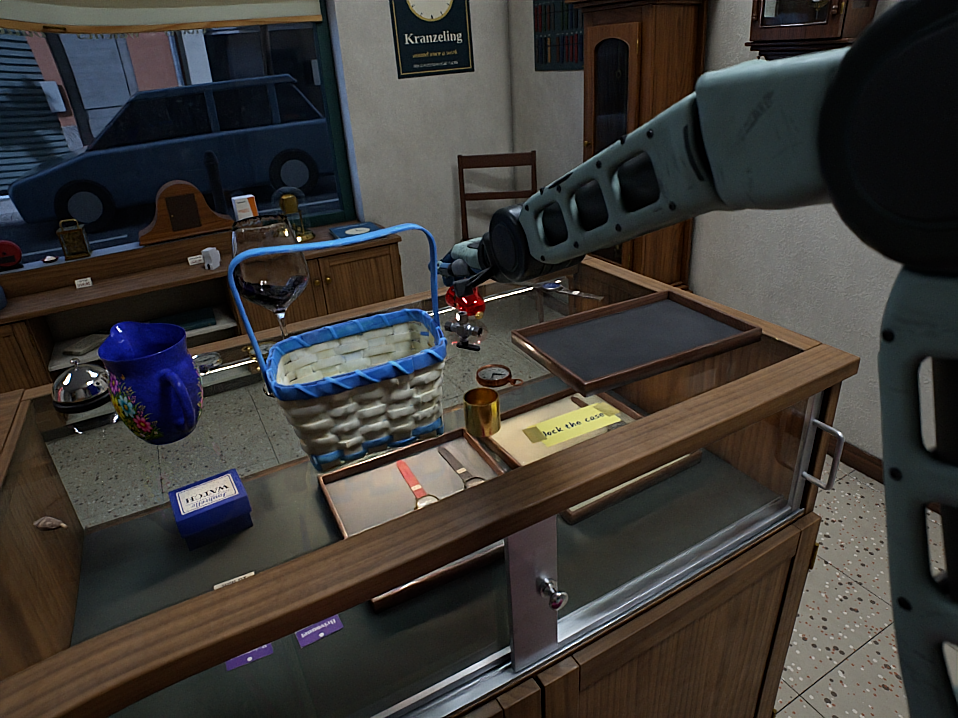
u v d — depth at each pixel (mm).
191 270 2522
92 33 2345
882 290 1752
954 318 234
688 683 869
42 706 415
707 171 350
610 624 734
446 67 2992
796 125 287
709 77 335
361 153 2934
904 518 269
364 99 2854
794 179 295
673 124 364
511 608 640
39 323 2370
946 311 236
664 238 2313
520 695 666
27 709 415
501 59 3120
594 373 782
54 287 2422
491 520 554
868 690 1300
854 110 244
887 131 232
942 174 218
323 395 568
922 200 226
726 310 956
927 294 241
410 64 2901
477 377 777
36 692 424
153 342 720
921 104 219
